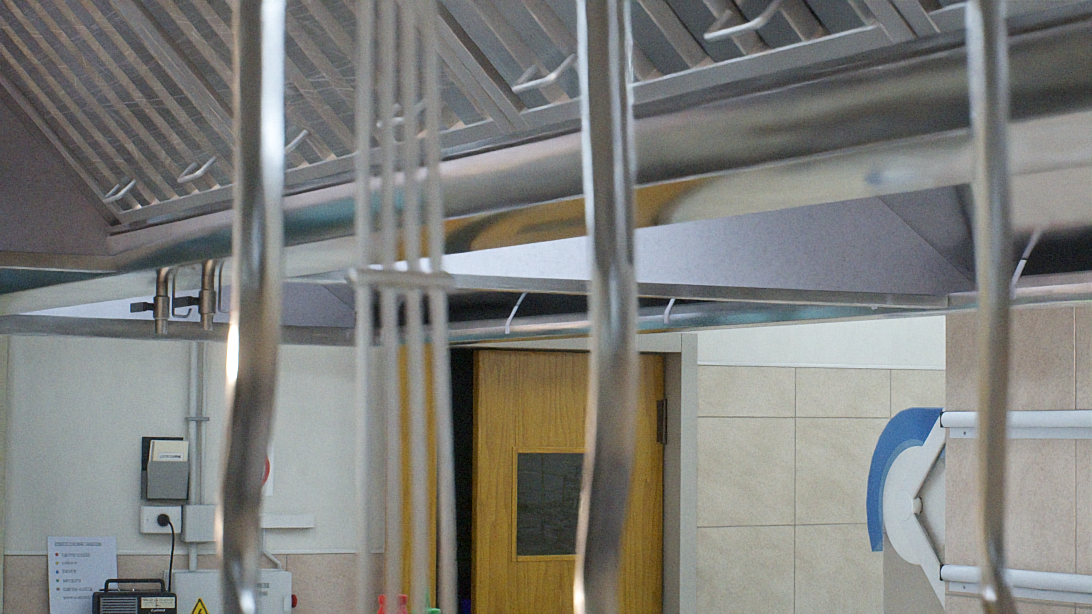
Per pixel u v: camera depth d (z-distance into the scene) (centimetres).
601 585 59.2
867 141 135.5
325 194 204.8
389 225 56.2
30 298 315.8
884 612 488.7
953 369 465.2
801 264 313.6
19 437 648.4
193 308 486.8
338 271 275.7
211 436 679.8
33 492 648.9
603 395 58.9
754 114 144.9
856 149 136.6
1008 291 66.7
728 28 142.9
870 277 319.5
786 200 166.9
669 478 768.8
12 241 256.3
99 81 229.2
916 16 128.3
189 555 669.1
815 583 788.6
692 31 145.7
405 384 699.6
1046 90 121.3
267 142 55.4
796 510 787.3
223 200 226.8
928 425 820.7
